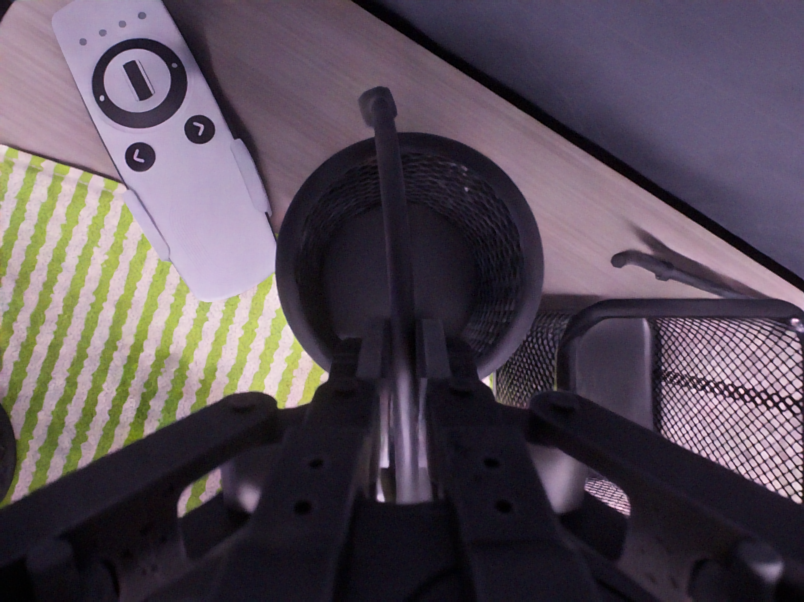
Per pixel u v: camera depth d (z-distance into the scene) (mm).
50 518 74
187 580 66
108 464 86
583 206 272
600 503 106
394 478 204
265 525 66
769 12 164
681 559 81
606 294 272
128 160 239
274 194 265
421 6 269
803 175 222
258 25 266
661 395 264
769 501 78
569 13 214
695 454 88
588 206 272
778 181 235
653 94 229
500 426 96
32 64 260
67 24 242
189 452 89
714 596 71
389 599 63
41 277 256
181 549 89
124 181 244
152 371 258
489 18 246
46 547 70
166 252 237
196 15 264
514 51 259
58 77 261
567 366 168
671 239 274
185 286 259
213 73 264
